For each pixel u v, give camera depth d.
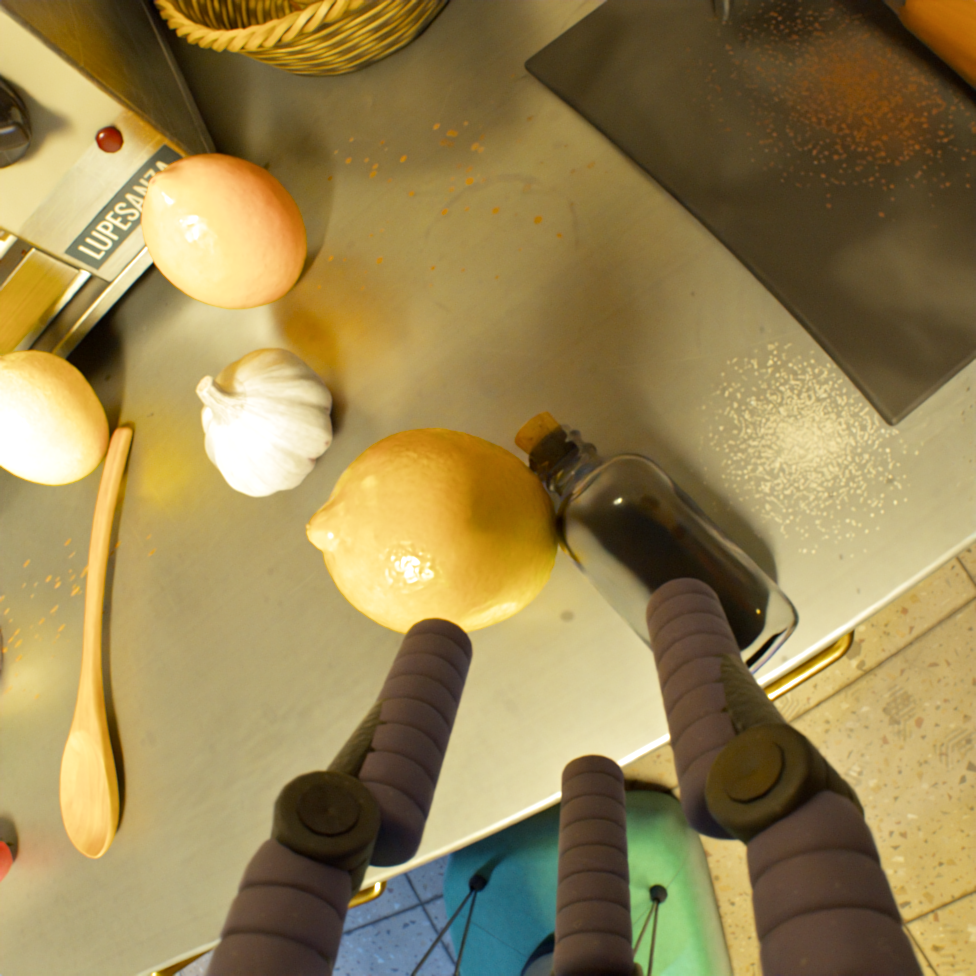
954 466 0.171
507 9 0.264
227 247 0.216
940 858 0.820
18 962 0.283
